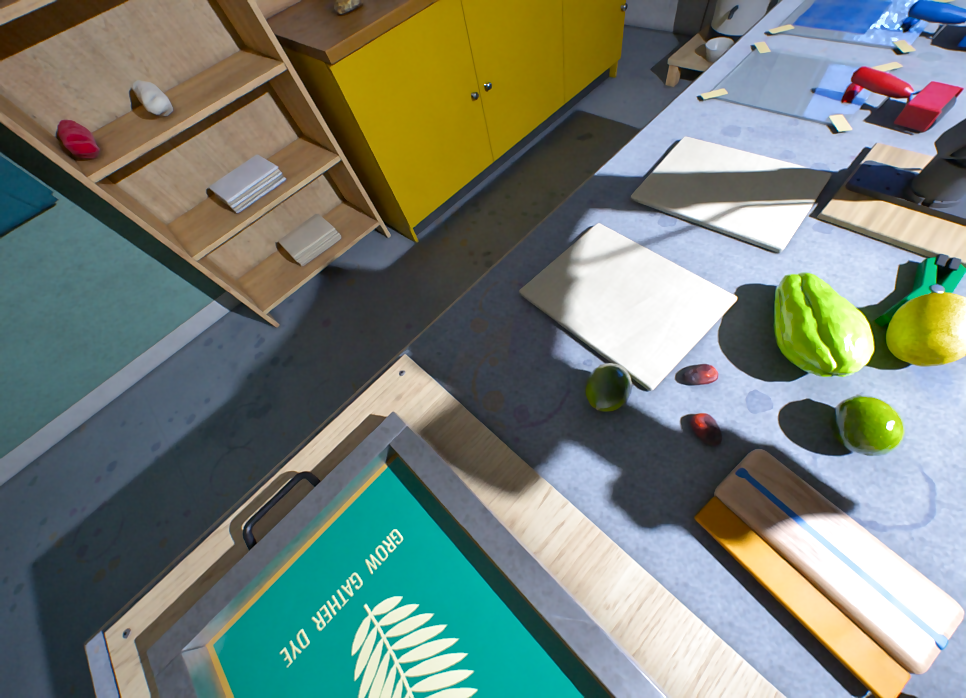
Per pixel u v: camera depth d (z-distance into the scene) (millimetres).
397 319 1758
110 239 1494
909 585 327
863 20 794
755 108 722
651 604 362
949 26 744
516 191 2070
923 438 402
